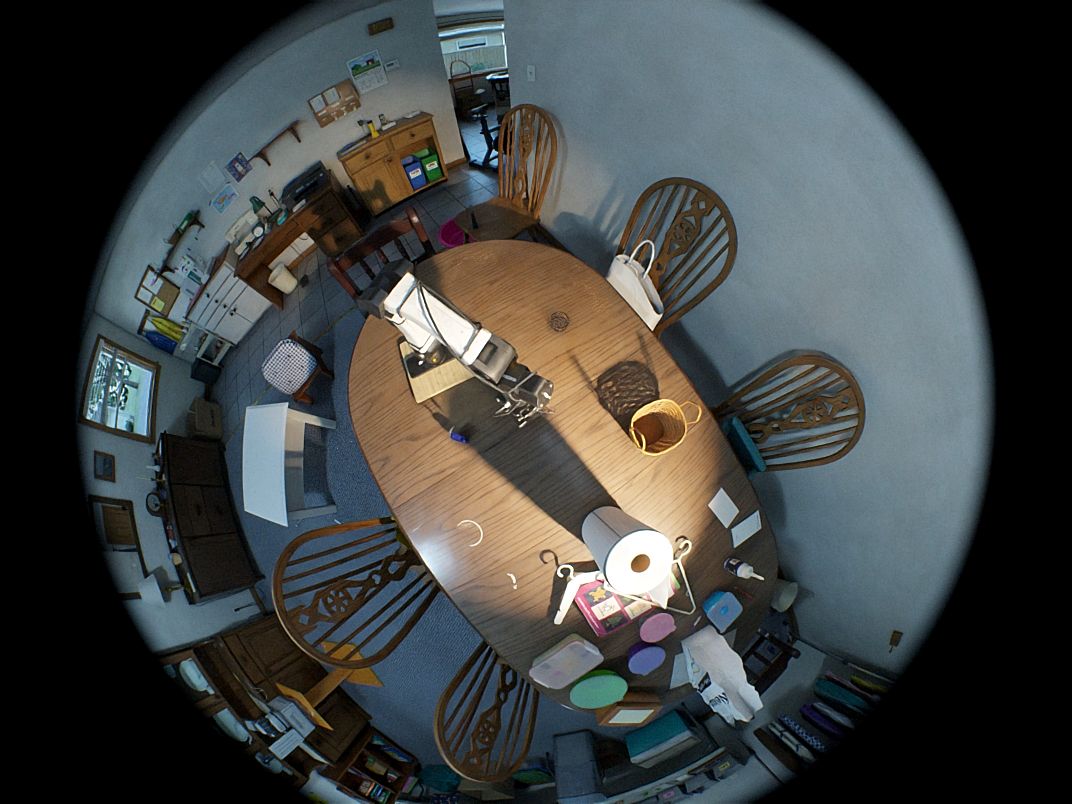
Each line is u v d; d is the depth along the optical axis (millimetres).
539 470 726
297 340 1305
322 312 1749
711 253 792
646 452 640
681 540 665
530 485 717
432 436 751
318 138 971
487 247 911
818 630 665
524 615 623
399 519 693
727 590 606
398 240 991
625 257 953
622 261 986
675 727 708
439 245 1852
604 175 954
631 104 526
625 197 964
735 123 319
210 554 720
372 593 655
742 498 684
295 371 1298
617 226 1154
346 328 1696
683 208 757
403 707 958
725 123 346
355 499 1410
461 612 628
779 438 916
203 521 813
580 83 562
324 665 1005
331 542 1331
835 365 459
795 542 957
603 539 483
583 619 615
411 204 2026
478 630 608
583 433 748
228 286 1174
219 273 999
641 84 415
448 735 875
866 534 418
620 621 586
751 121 272
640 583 401
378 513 1393
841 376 448
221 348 1625
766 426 816
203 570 557
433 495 711
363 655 1099
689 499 694
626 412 760
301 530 1338
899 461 269
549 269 880
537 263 887
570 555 668
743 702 220
